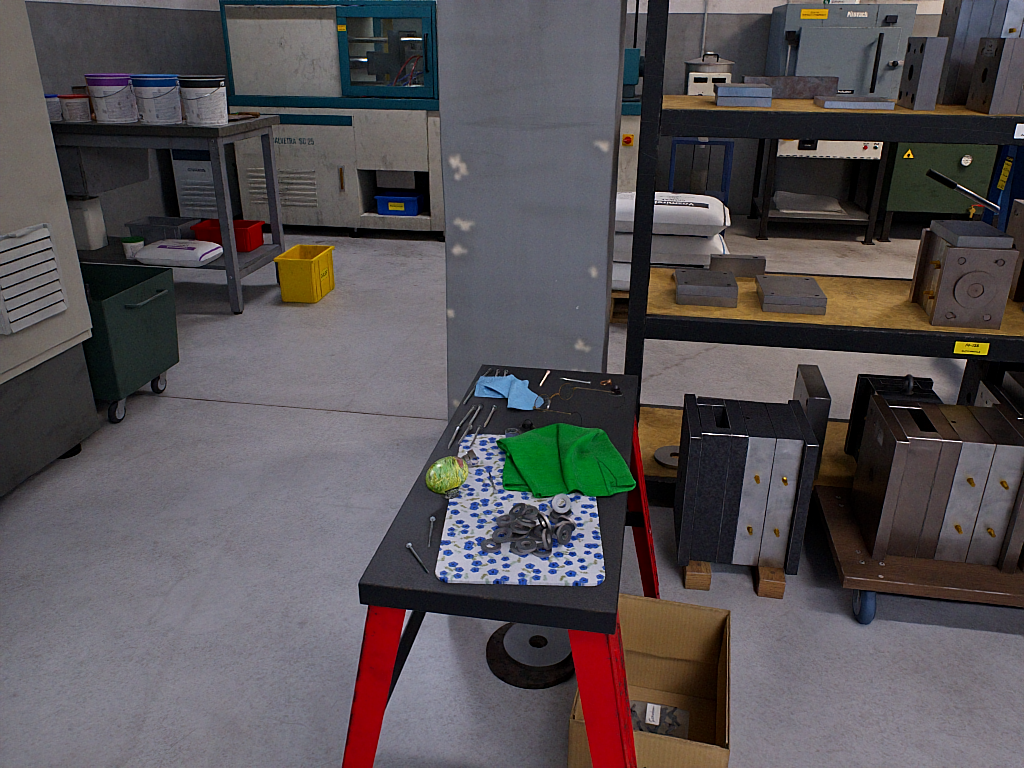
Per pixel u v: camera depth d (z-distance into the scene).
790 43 4.779
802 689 1.661
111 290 2.972
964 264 1.941
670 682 1.635
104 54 4.772
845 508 2.014
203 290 4.192
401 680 1.676
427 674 1.693
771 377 3.177
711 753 1.248
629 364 2.114
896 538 1.815
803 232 5.526
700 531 1.947
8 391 2.217
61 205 2.310
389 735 1.545
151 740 1.530
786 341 2.024
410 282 4.352
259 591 1.940
